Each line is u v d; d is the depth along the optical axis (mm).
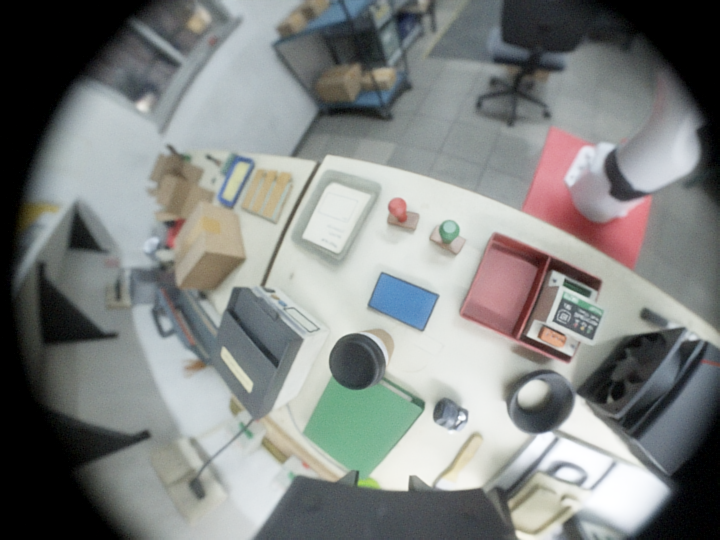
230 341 253
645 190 182
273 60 904
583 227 329
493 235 221
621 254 292
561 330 164
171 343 487
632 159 171
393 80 1136
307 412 325
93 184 472
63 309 205
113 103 384
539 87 924
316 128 1545
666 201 614
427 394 260
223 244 401
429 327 268
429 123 1196
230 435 297
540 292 204
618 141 734
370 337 201
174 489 173
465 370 246
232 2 472
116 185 576
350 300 309
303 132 1503
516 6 343
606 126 759
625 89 661
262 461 340
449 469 233
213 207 409
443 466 239
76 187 405
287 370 246
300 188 415
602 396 154
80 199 440
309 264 340
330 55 1136
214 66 665
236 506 220
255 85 934
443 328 261
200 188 505
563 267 201
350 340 189
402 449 263
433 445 249
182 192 450
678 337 81
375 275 299
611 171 218
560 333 190
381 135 1315
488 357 238
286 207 425
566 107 860
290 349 226
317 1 607
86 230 461
